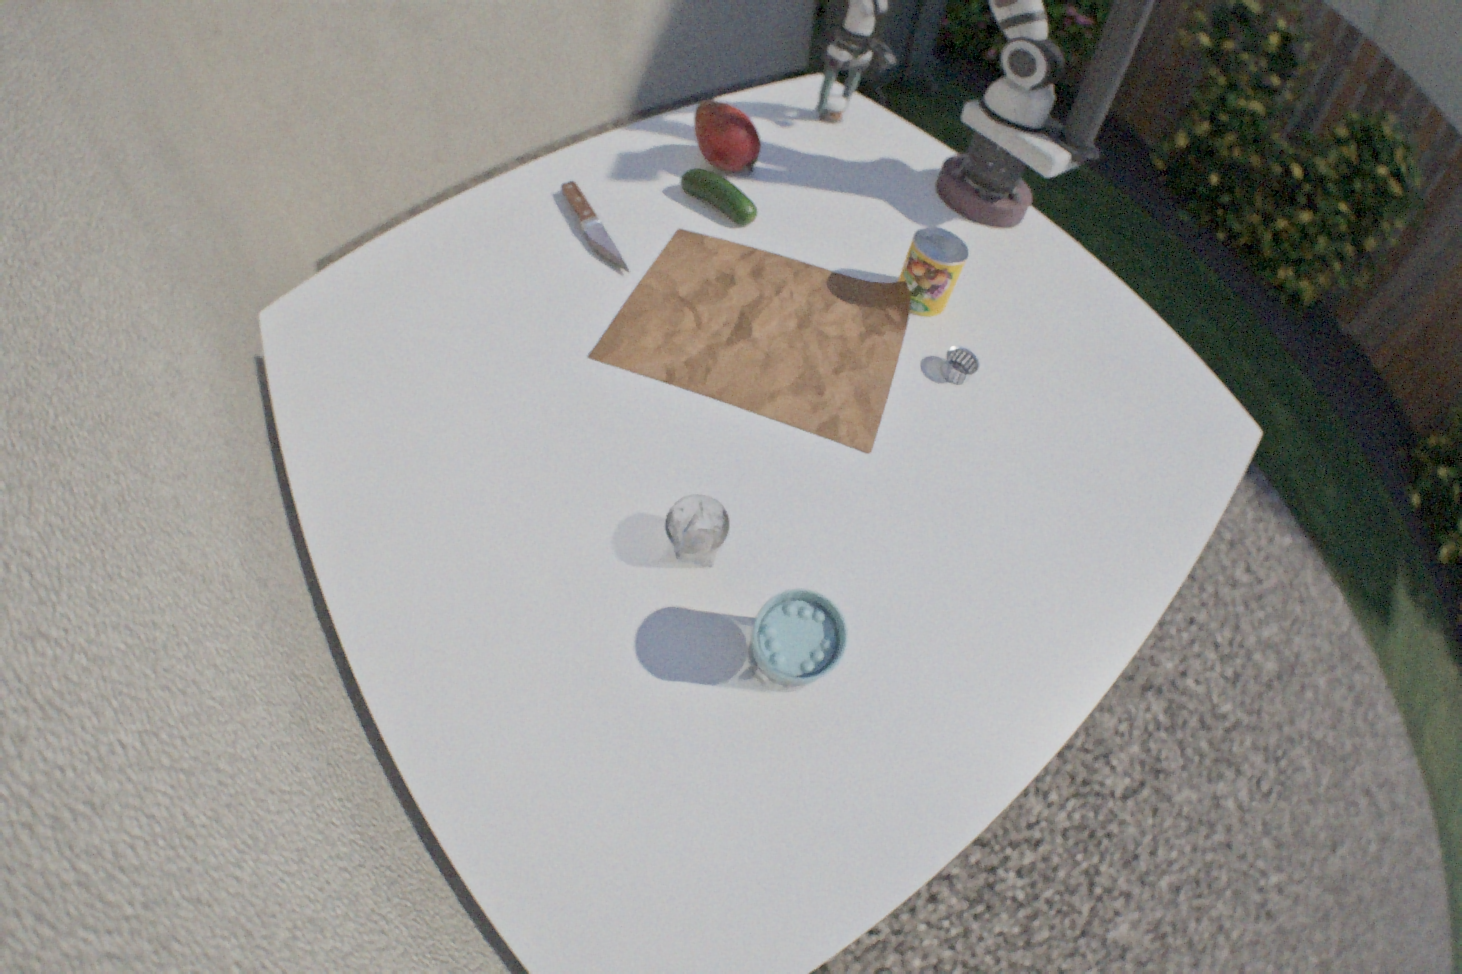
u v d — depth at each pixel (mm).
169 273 557
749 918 426
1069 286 793
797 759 495
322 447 625
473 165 2126
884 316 731
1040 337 736
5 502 165
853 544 591
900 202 857
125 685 238
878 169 900
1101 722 1250
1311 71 1397
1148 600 565
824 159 905
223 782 292
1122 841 1098
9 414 183
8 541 161
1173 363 737
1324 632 1328
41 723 139
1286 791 1090
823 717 513
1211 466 654
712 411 657
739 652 539
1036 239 842
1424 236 1248
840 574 576
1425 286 1392
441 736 488
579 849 450
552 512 597
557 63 1954
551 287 743
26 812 93
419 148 1889
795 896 436
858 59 843
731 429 647
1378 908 733
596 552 579
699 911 428
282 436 631
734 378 677
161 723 259
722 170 876
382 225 2037
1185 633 1353
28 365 214
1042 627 552
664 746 497
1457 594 1336
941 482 626
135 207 464
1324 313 2189
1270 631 1343
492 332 706
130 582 296
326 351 695
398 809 534
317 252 1917
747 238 794
